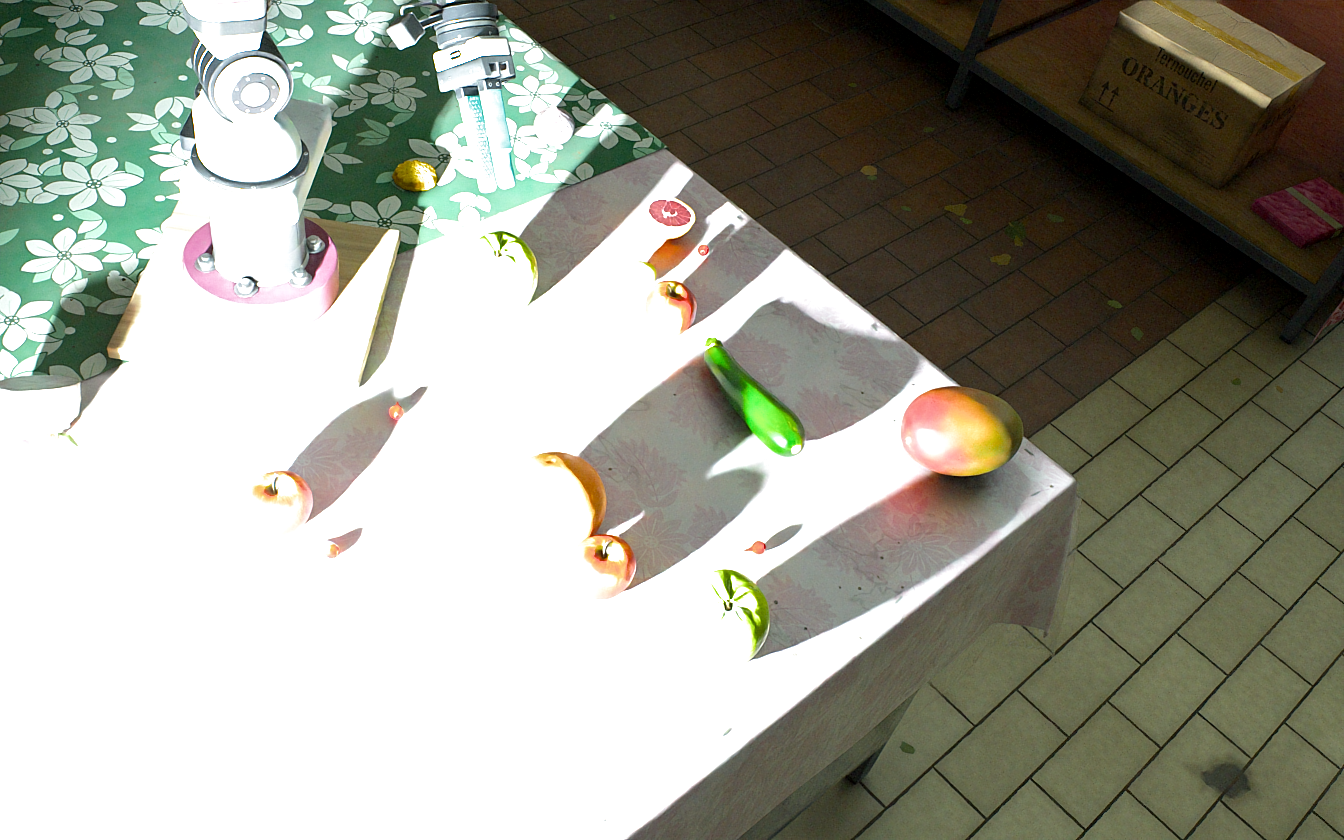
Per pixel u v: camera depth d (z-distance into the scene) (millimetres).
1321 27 3908
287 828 1074
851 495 1443
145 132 1646
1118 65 3205
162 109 1683
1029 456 1537
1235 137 3073
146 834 1050
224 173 1293
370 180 1662
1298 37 3832
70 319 1409
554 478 1247
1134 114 3234
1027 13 3623
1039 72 3407
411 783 1120
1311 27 3895
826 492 1439
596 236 1670
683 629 1205
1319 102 3577
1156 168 3186
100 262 1475
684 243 1693
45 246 1476
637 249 1668
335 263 1453
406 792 1114
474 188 1689
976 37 3390
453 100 1813
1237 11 3878
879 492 1454
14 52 1708
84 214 1523
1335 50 3818
